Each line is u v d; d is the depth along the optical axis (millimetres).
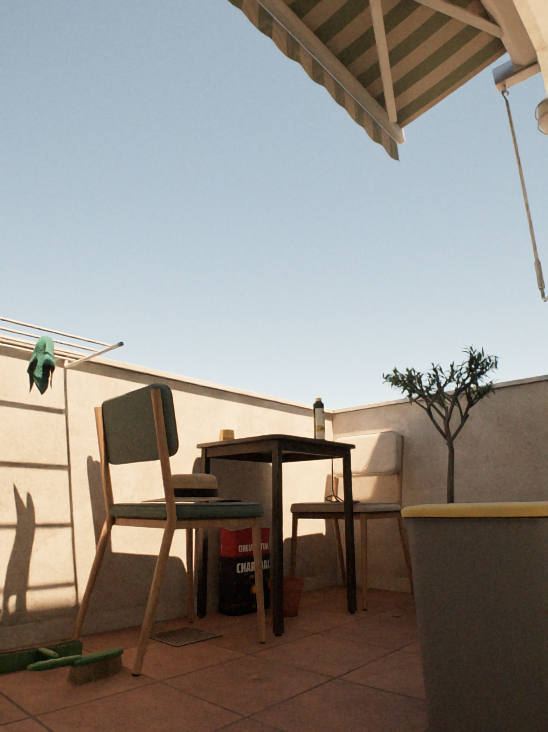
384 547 2640
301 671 1332
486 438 2388
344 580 2710
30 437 1683
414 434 2653
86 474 1810
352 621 1909
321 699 1133
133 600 1852
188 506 1511
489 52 2051
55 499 1707
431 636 906
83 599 1629
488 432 2387
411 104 2247
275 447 1876
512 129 2057
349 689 1193
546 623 790
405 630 1751
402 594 2453
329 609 2133
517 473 2258
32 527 1630
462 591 884
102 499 1838
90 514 1792
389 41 1937
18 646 1523
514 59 2035
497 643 830
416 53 2006
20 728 957
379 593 2494
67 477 1754
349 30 1875
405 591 2510
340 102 2003
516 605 822
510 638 818
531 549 822
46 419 1736
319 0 1752
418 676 1273
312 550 2680
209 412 2315
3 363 1659
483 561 870
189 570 1934
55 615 1629
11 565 1558
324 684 1231
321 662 1408
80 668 1258
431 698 886
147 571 1920
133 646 1569
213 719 1025
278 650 1532
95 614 1732
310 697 1146
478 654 847
